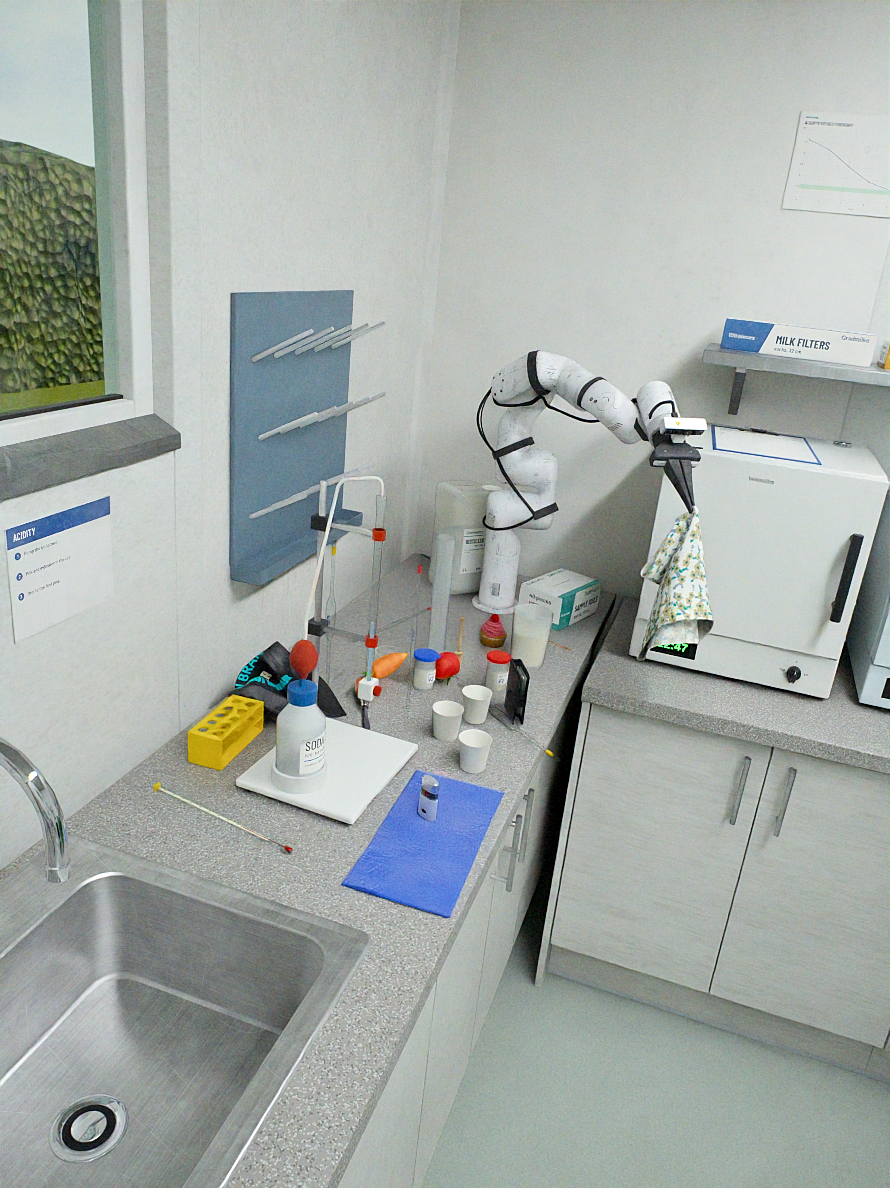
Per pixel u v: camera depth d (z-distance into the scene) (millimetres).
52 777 1382
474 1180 1824
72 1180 1021
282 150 1638
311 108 1704
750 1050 2198
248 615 1878
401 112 2086
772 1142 1970
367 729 1688
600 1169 1872
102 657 1439
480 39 2220
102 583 1395
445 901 1264
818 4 1977
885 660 1916
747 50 2047
